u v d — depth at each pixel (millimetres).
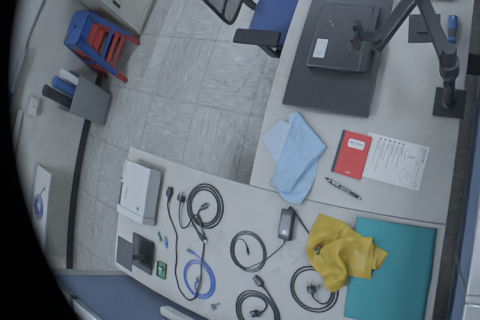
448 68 977
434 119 1288
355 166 1231
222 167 1973
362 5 1413
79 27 1692
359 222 1148
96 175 1934
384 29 982
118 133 2050
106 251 1735
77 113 1754
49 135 1606
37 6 1388
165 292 1051
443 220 1171
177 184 1212
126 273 1110
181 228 1151
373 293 1084
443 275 1765
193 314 1060
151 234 1135
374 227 1147
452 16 1386
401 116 1294
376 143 1263
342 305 1072
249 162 1984
